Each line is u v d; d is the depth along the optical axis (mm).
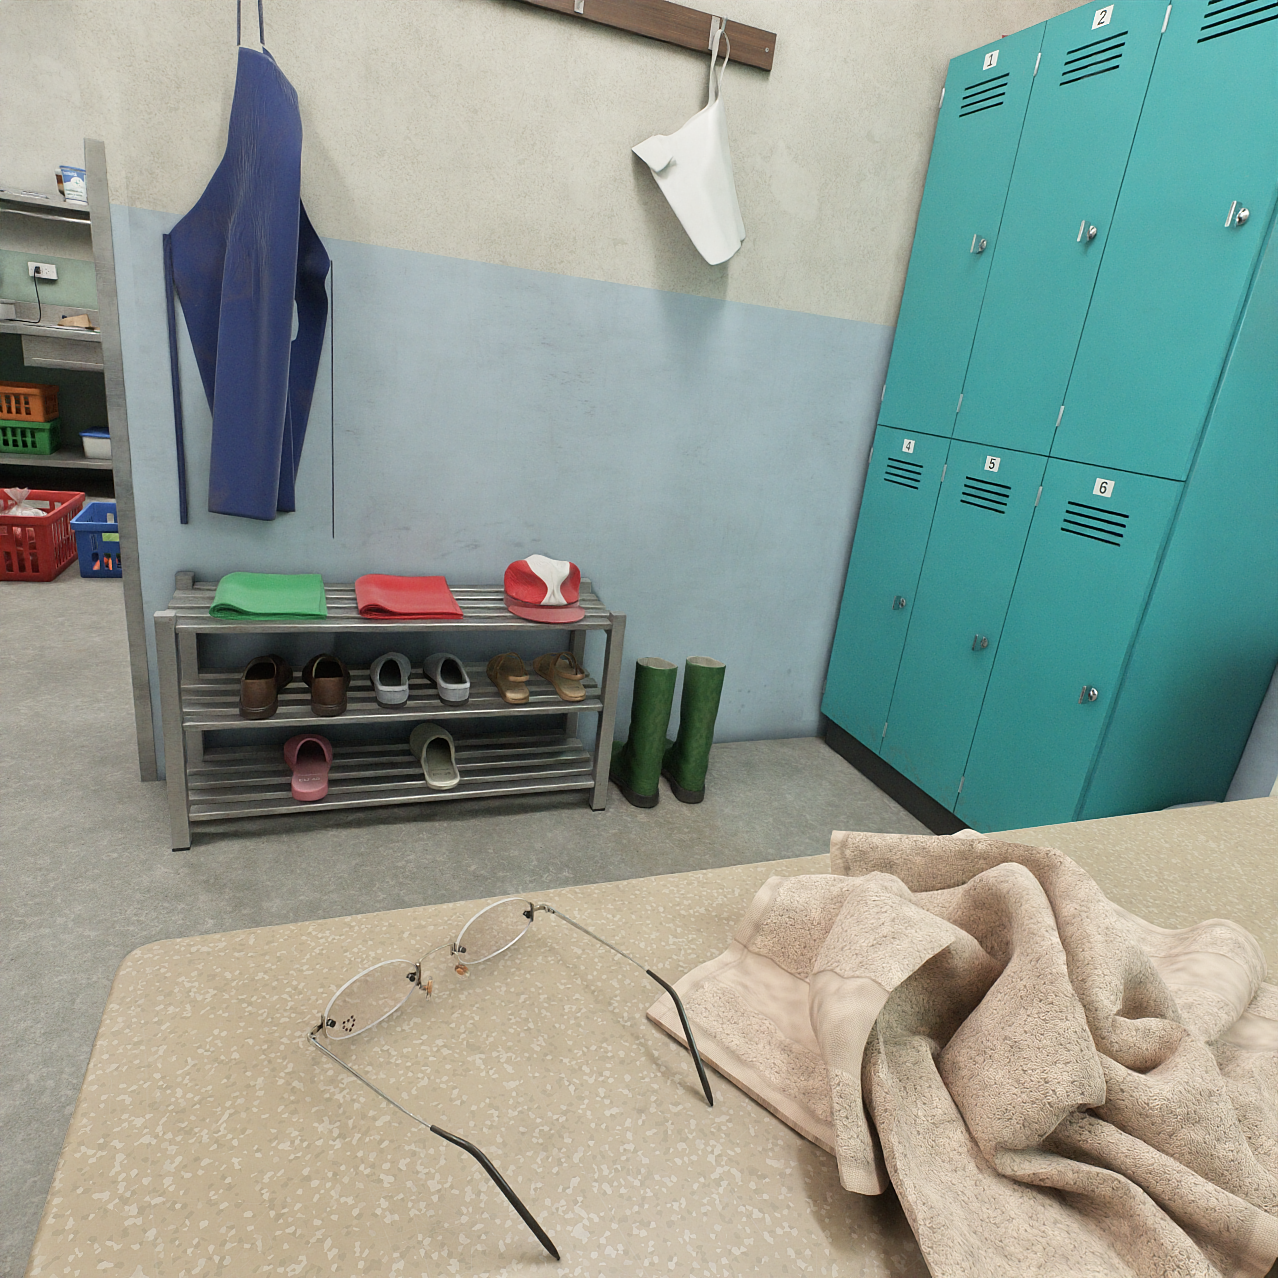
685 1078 370
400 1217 298
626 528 2093
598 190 1800
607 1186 318
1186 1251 295
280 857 1678
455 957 408
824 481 2254
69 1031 1226
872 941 365
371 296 1714
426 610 1722
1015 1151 332
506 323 1826
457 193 1706
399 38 1583
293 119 1501
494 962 425
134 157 1503
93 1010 1267
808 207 1979
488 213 1739
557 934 451
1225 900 562
